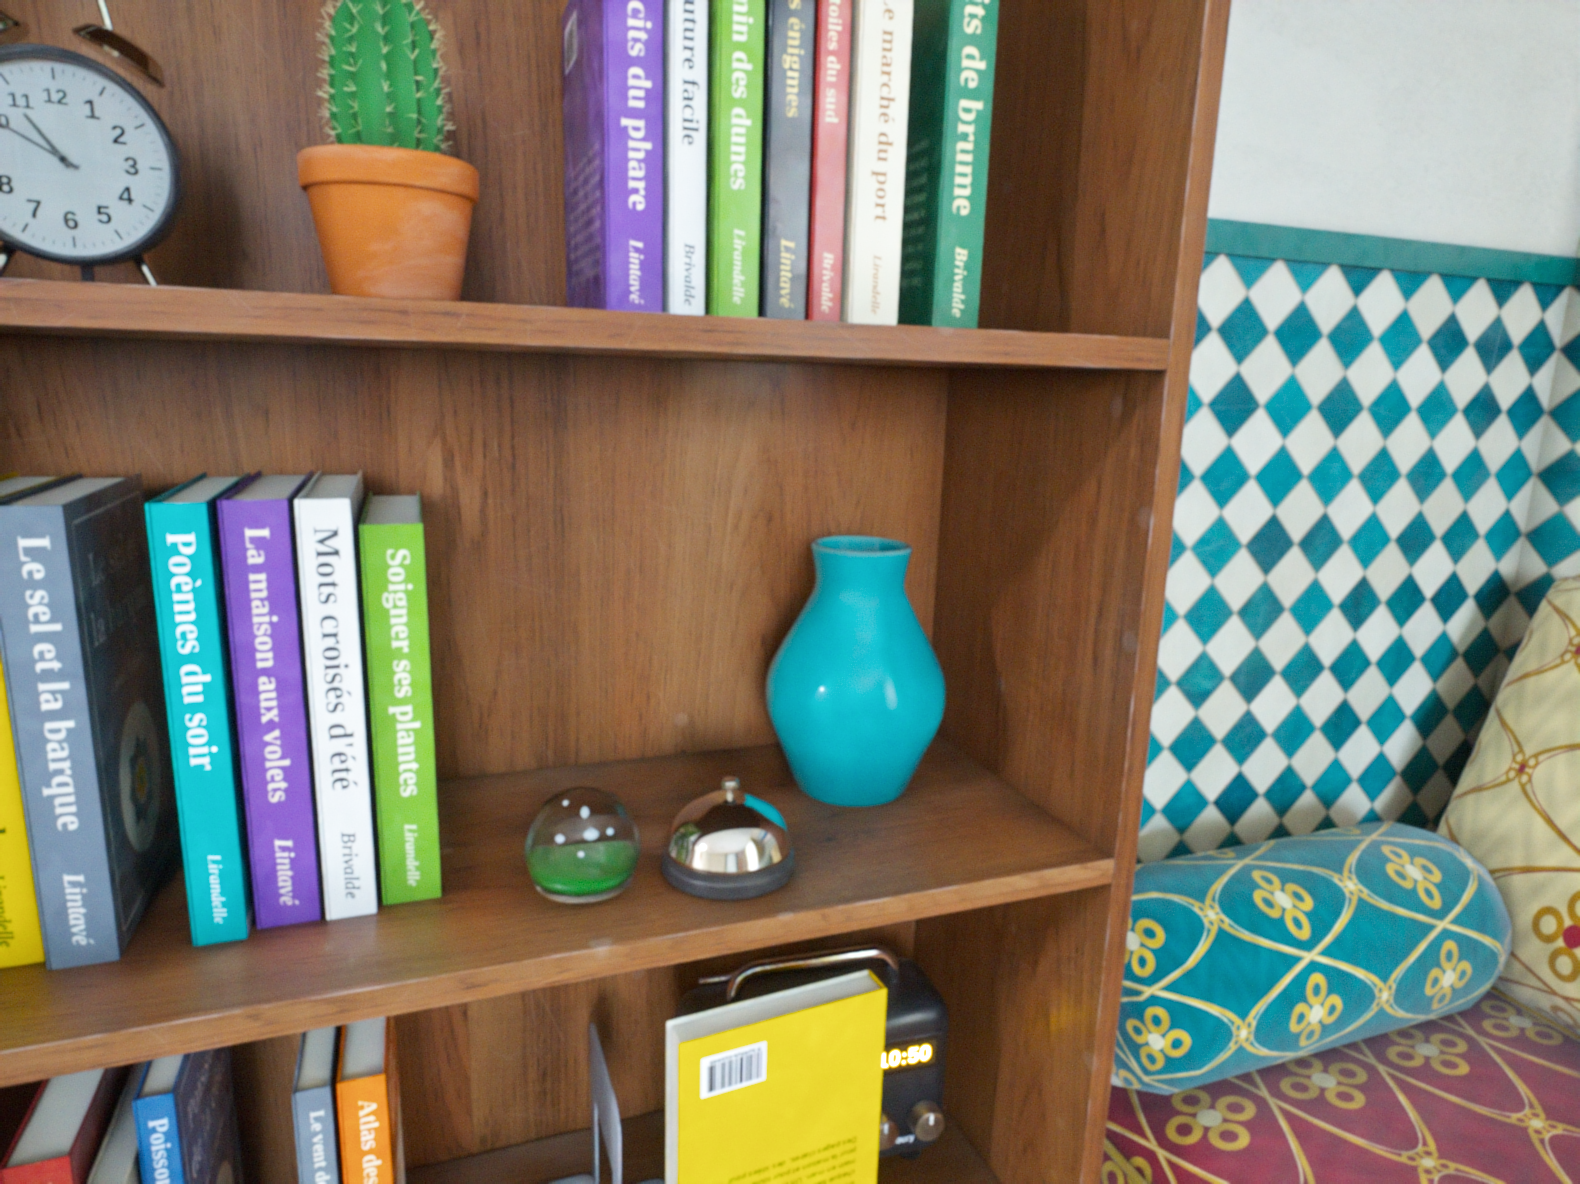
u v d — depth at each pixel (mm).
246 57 627
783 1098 689
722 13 539
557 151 702
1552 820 957
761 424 797
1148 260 613
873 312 602
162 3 606
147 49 608
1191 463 977
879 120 578
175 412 653
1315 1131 831
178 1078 580
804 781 743
